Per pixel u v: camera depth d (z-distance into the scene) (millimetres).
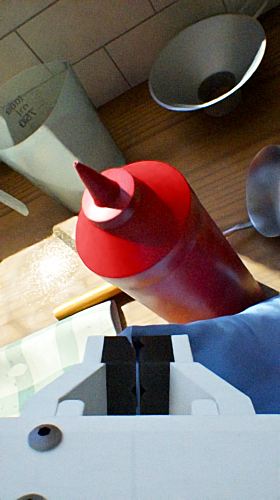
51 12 512
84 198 257
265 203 433
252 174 426
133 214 245
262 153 407
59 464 75
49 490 70
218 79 530
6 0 493
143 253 246
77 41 546
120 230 247
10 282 565
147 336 133
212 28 506
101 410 121
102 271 259
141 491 70
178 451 77
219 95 534
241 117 504
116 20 532
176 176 263
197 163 505
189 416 87
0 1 493
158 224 246
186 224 248
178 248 249
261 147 474
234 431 82
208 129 519
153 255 246
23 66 561
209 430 82
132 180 245
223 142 501
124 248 248
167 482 71
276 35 532
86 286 505
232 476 73
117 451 77
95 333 457
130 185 244
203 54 518
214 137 510
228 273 309
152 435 81
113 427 83
